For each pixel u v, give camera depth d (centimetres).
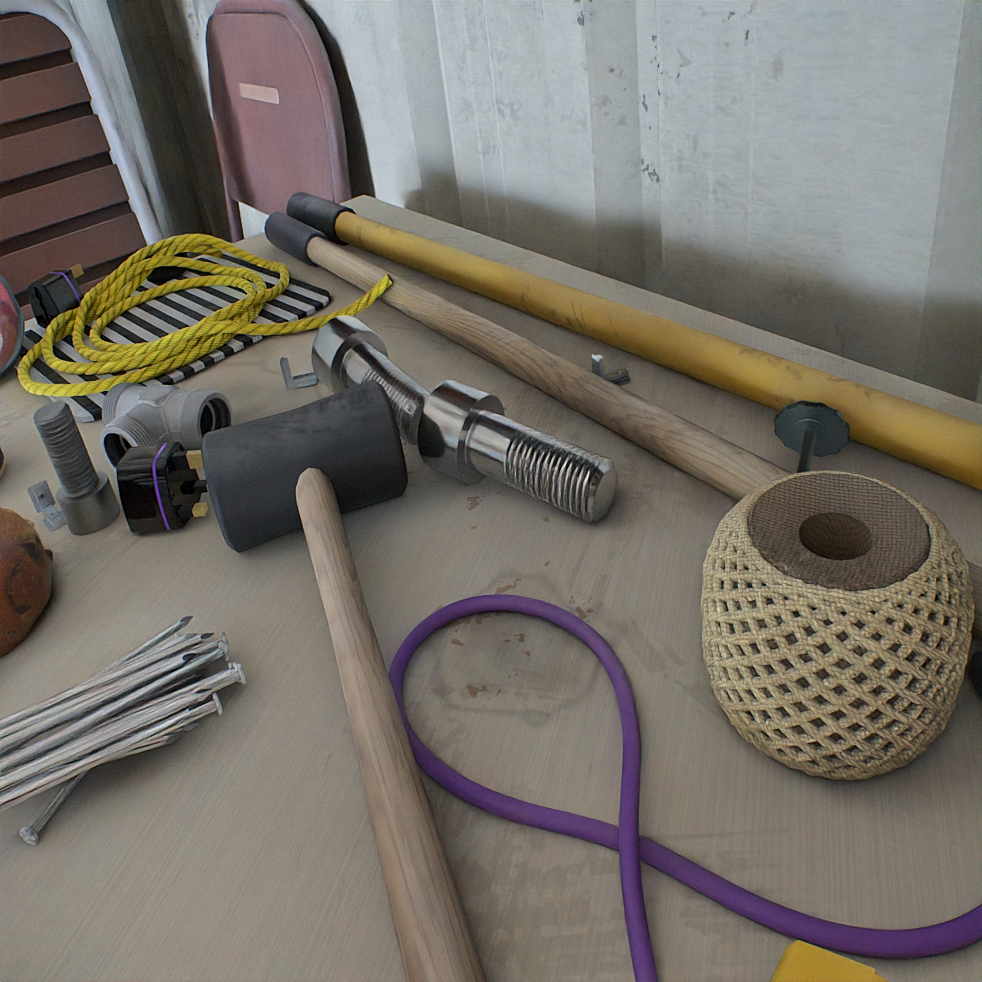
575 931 26.0
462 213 91.1
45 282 72.8
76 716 35.0
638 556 39.5
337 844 29.7
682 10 58.1
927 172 48.4
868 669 25.0
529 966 25.4
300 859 29.5
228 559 44.2
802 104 53.3
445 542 42.6
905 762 27.1
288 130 110.6
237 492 41.1
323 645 37.9
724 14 56.0
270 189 121.1
